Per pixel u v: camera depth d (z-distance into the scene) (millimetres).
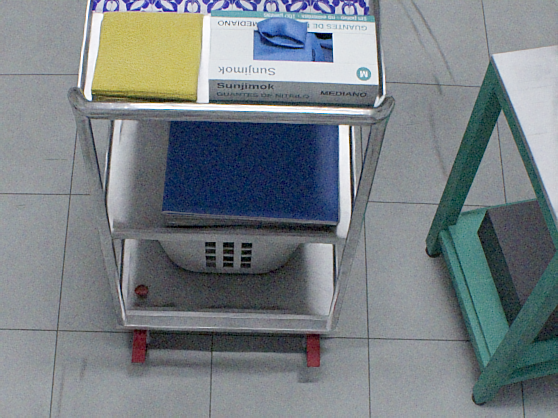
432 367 2294
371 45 1513
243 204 1861
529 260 2115
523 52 1763
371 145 1551
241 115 1385
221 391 2271
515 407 2260
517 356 2005
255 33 1525
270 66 1496
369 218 2432
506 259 2115
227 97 1526
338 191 1875
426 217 2434
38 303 2346
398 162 2490
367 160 1590
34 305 2344
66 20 2646
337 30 1522
